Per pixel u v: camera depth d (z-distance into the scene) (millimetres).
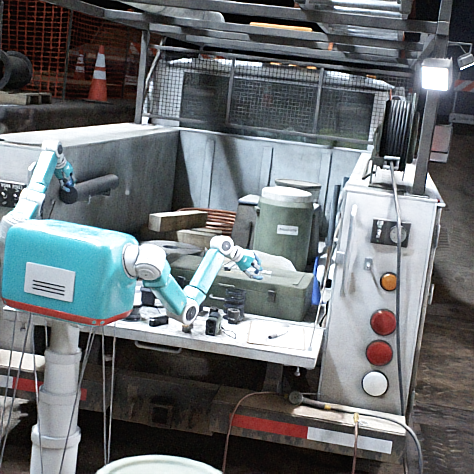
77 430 3221
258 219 4777
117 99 13404
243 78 6122
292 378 4380
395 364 3669
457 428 5195
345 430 3518
